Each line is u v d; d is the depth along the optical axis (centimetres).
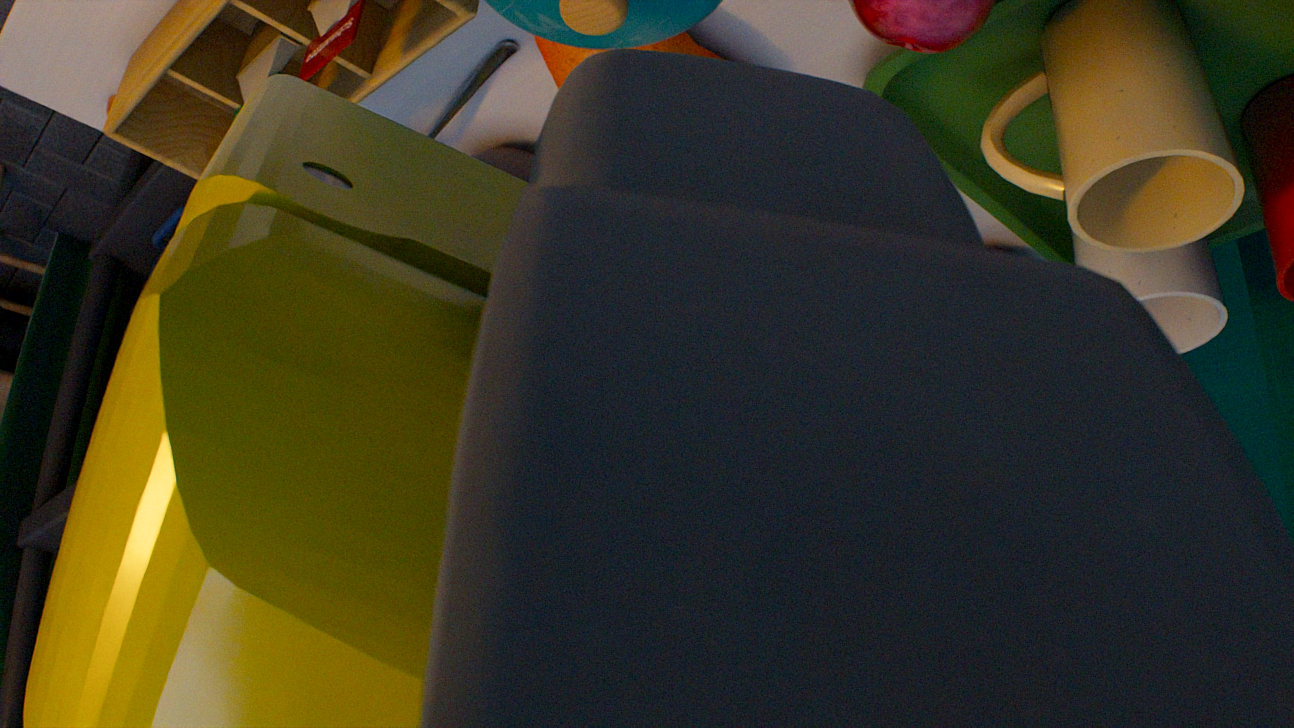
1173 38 40.0
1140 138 37.9
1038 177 43.1
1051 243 58.7
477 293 5.5
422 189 6.1
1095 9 41.5
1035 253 63.5
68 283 125.7
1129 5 40.8
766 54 48.9
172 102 50.4
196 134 51.2
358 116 6.9
